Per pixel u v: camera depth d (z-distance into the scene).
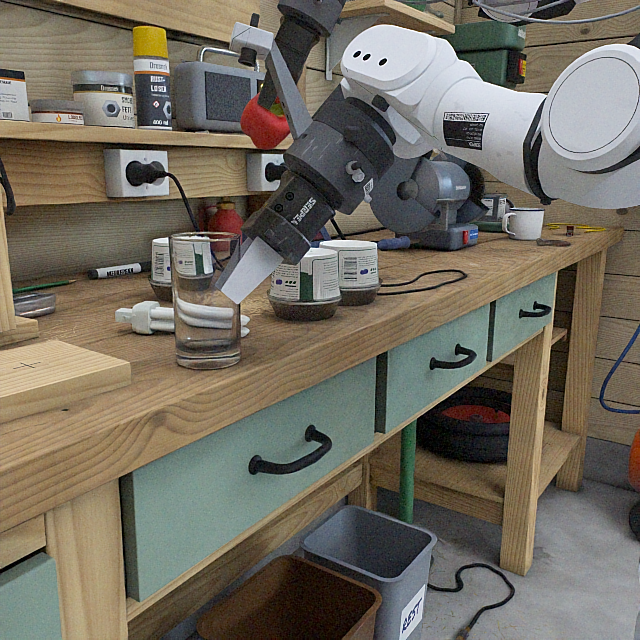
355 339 0.774
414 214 1.409
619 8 2.016
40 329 0.765
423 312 0.923
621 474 2.271
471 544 1.935
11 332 0.701
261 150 1.334
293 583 1.307
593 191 0.452
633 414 2.211
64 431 0.478
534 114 0.488
